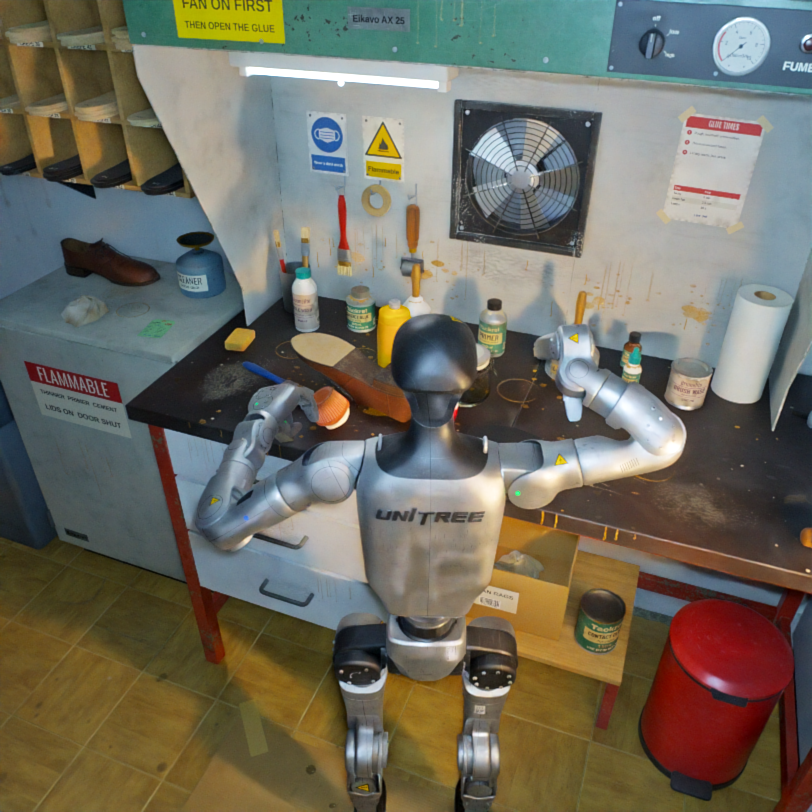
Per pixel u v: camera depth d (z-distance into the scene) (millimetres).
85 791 1734
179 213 2035
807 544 1168
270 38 1140
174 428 1486
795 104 1312
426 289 1798
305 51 1132
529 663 2046
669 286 1577
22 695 1946
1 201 2256
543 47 1009
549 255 1638
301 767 1788
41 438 2031
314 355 1468
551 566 2042
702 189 1446
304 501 1019
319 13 1092
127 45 1440
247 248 1710
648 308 1621
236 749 1825
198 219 2022
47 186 2155
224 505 1048
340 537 1545
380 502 985
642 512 1247
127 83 1572
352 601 1650
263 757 1808
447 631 1194
